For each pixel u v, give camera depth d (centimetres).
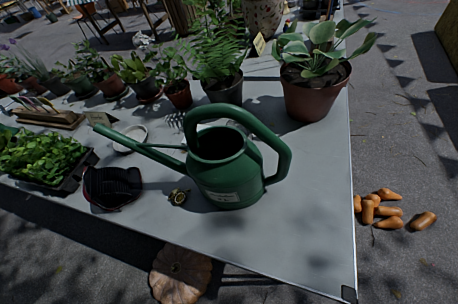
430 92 147.0
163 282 88.1
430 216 93.7
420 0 236.9
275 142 32.7
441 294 80.9
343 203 44.3
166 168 60.5
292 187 49.0
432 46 179.4
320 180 48.7
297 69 55.4
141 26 385.2
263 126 30.7
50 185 58.1
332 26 47.8
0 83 113.2
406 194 107.0
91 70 82.1
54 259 122.9
